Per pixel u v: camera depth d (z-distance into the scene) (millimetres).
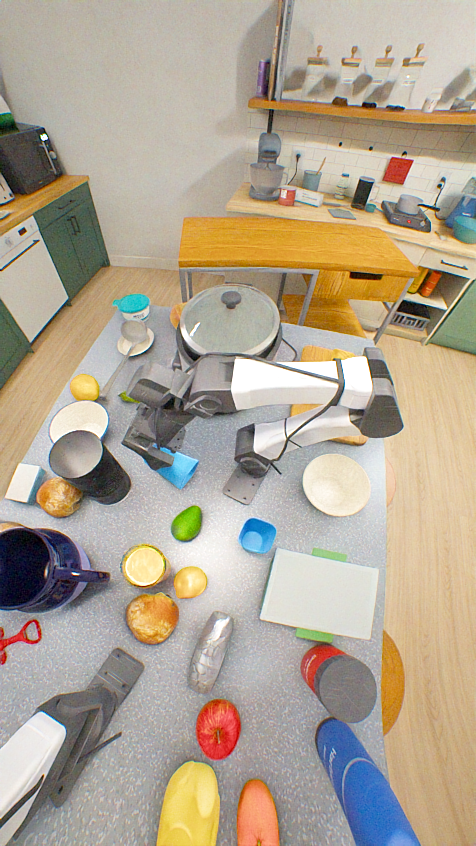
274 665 493
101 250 2559
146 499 661
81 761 366
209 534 627
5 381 1935
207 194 2062
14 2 1465
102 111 1657
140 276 2678
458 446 1825
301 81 1421
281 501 673
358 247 1244
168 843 340
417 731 1046
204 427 768
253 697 461
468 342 2176
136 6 1365
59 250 2031
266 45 1357
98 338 929
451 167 1597
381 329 1491
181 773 382
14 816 281
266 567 595
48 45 1516
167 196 2112
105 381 835
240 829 363
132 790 396
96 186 2081
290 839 384
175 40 1399
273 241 1213
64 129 1767
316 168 1760
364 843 301
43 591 384
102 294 2512
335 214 1622
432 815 958
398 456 1769
